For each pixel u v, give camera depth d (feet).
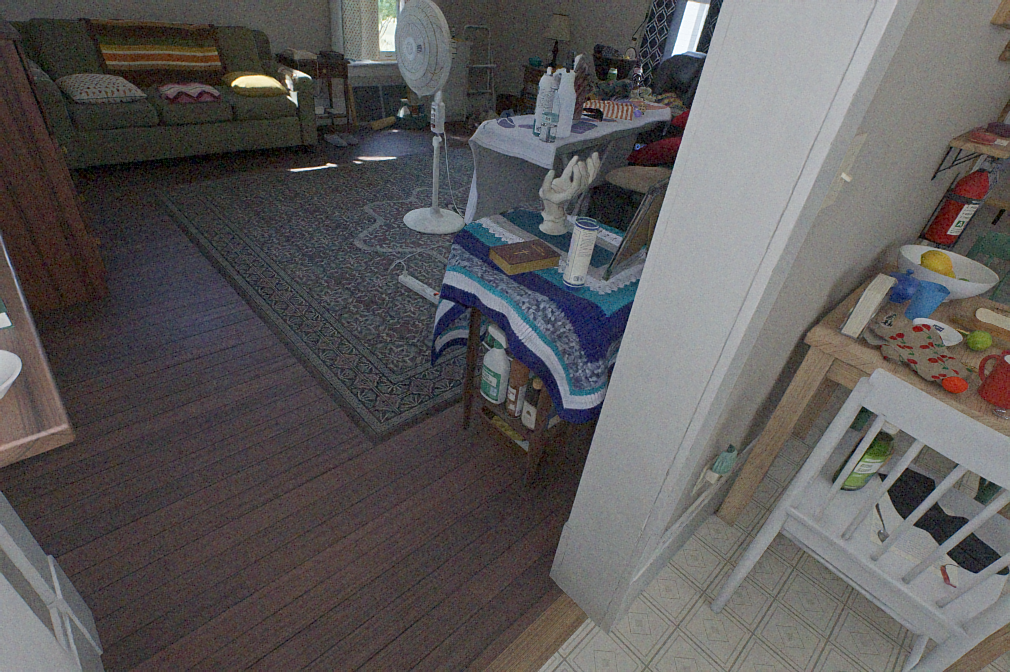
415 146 15.839
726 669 4.319
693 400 2.974
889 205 4.195
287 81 13.113
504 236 5.072
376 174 13.302
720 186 2.456
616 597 4.160
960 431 2.798
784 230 2.327
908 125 3.217
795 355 4.645
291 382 6.583
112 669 3.828
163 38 12.084
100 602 4.195
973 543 3.813
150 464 5.333
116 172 11.528
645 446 3.369
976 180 6.462
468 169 14.506
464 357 7.387
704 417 2.978
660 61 14.740
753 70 2.192
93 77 10.718
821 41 1.989
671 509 3.700
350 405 6.336
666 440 3.222
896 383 2.998
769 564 5.191
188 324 7.322
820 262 3.403
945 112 3.889
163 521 4.834
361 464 5.641
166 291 7.933
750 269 2.482
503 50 19.294
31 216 6.609
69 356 6.513
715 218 2.525
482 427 6.312
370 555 4.789
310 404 6.301
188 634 4.078
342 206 11.350
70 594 3.691
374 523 5.068
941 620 3.325
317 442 5.824
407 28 8.771
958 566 3.638
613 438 3.565
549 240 5.165
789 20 2.042
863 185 3.166
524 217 5.443
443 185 13.194
